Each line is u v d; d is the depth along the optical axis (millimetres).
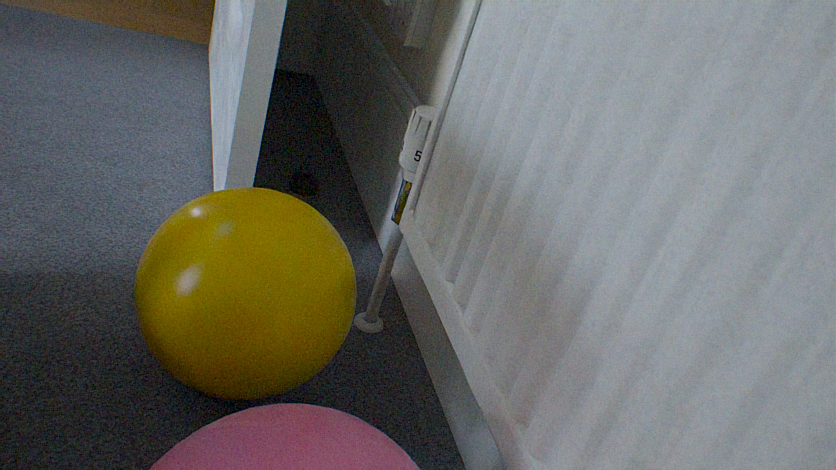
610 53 417
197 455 383
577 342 418
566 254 447
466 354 553
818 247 274
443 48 912
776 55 303
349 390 740
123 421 619
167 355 591
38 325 688
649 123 377
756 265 303
